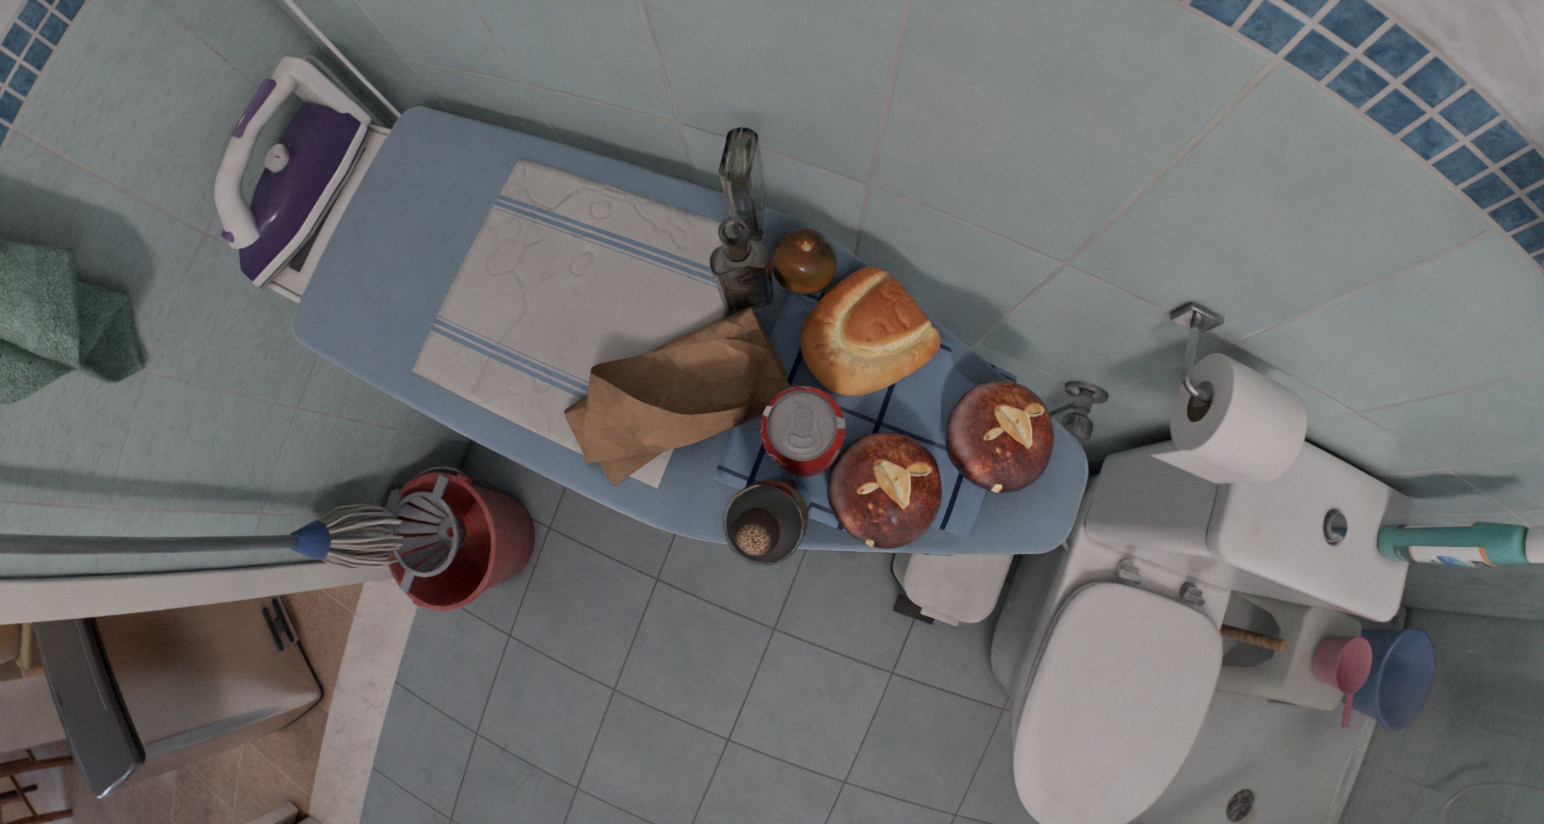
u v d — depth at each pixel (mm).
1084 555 938
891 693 1277
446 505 1087
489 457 1384
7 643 836
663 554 1341
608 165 584
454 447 1327
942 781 1232
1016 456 466
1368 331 369
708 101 491
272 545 712
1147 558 894
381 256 570
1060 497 518
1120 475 876
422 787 1215
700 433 489
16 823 778
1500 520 494
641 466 524
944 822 1210
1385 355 381
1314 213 301
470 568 1307
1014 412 472
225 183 459
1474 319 279
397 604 1306
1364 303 344
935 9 306
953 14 304
